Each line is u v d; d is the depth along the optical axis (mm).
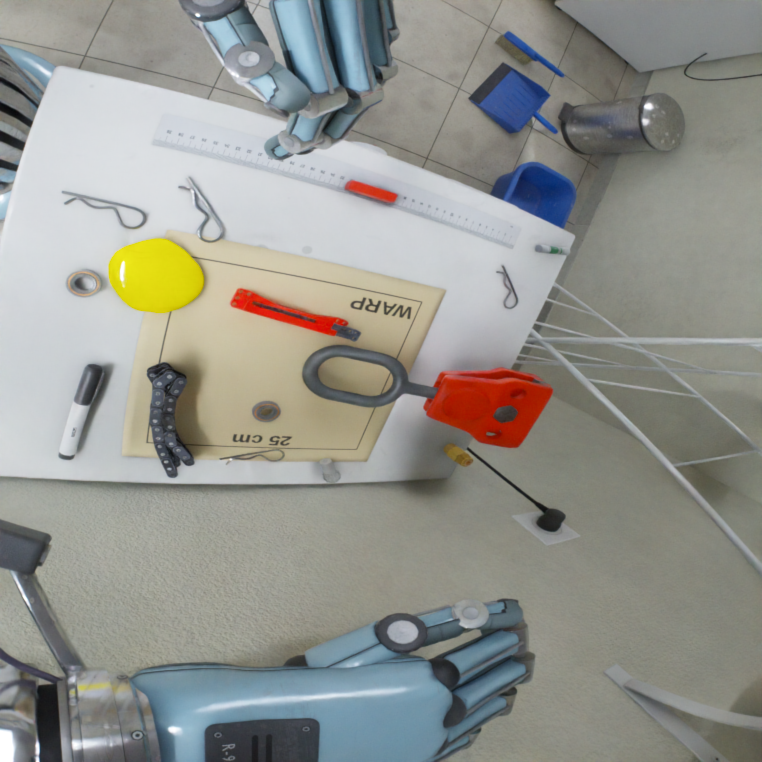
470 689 148
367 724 117
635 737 237
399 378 456
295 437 501
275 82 128
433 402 458
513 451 902
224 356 415
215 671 123
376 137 1121
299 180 361
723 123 1084
